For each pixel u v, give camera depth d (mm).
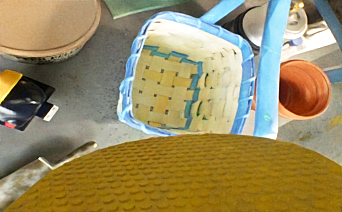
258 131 192
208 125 371
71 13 302
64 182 88
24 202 77
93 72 388
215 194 72
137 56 284
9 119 289
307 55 1399
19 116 288
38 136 354
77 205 73
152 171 90
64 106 369
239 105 345
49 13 294
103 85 391
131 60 283
